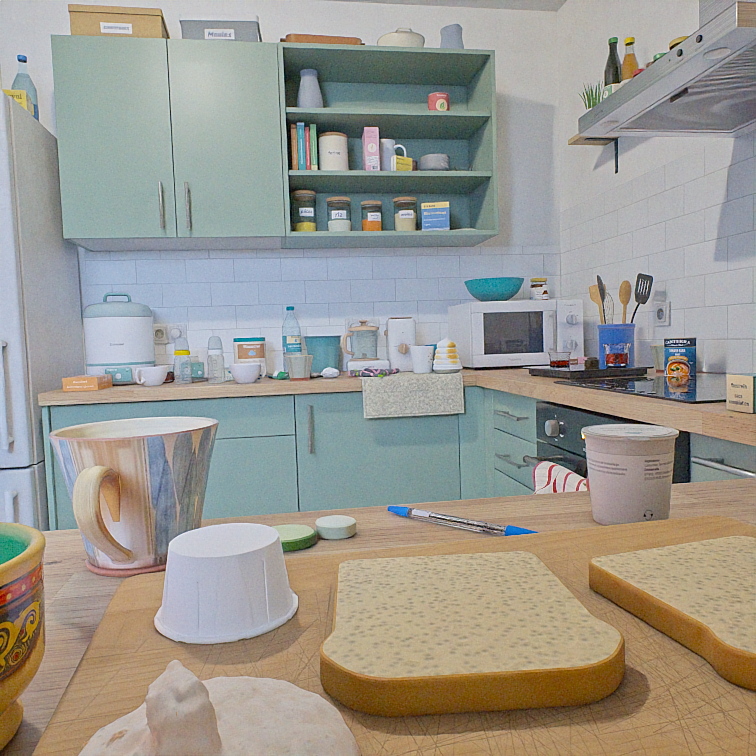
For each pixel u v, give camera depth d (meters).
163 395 2.095
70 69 2.260
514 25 2.839
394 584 0.271
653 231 2.202
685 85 1.386
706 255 1.938
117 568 0.387
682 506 0.497
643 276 2.140
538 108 2.878
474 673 0.198
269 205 2.394
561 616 0.235
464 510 0.507
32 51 2.541
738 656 0.207
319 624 0.264
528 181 2.890
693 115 1.593
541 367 2.043
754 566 0.278
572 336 2.514
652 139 2.198
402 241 2.637
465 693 0.197
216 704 0.173
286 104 2.684
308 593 0.296
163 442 0.375
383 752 0.181
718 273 1.890
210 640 0.249
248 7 2.659
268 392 2.147
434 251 2.834
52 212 2.308
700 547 0.304
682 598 0.247
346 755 0.158
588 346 2.698
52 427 2.084
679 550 0.301
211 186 2.357
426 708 0.197
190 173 2.343
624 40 2.182
